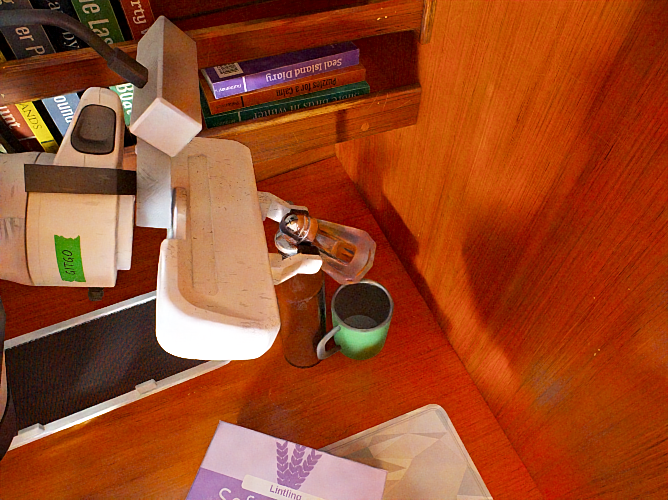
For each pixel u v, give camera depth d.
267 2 0.666
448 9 0.421
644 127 0.272
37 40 0.371
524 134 0.372
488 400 0.575
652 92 0.261
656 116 0.263
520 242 0.418
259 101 0.502
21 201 0.250
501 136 0.401
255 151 0.486
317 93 0.520
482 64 0.397
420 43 0.460
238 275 0.294
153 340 0.639
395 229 0.712
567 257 0.366
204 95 0.506
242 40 0.400
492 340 0.521
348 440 0.549
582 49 0.297
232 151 0.380
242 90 0.489
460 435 0.555
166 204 0.289
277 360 0.619
